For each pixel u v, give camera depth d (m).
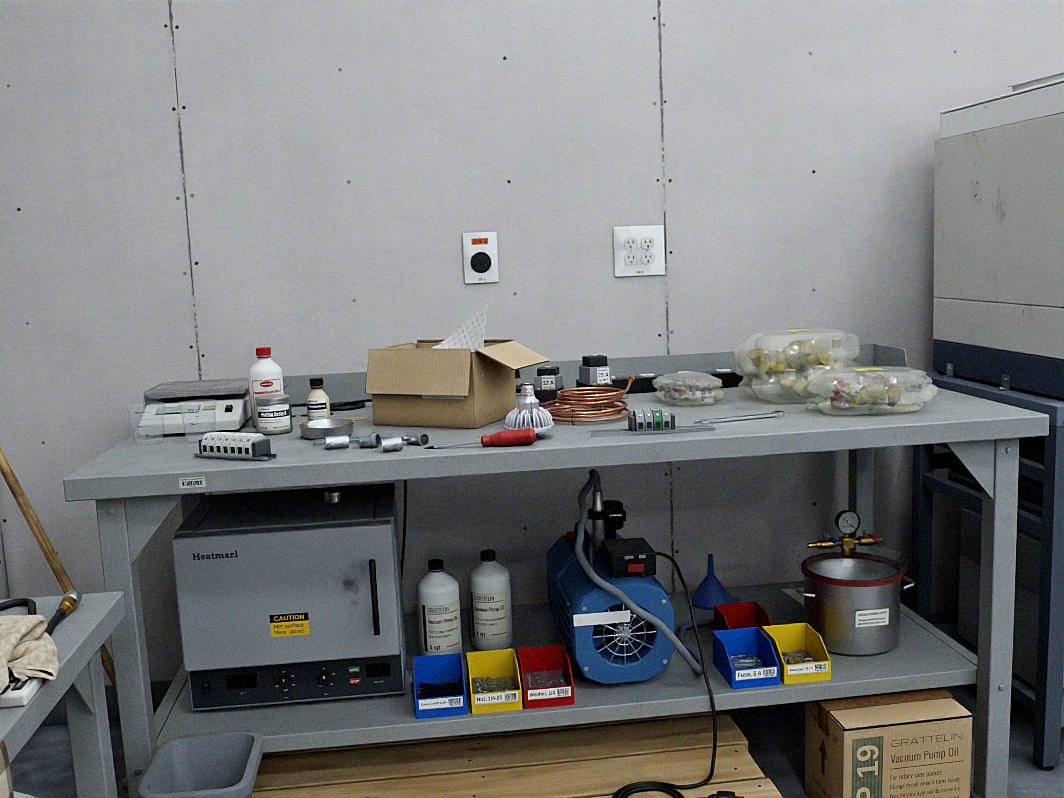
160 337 2.570
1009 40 2.729
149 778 1.648
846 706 2.051
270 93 2.523
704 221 2.696
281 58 2.515
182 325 2.572
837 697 2.078
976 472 1.996
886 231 2.759
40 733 2.623
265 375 2.185
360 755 2.158
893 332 2.800
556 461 1.850
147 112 2.494
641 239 2.677
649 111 2.640
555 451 1.847
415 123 2.574
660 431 1.939
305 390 2.528
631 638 2.080
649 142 2.651
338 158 2.564
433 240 2.619
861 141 2.717
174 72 2.489
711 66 2.644
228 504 2.202
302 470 1.797
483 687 2.084
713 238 2.705
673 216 2.684
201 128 2.515
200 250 2.553
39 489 2.584
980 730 2.099
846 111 2.702
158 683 2.683
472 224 2.625
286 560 1.977
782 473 2.816
